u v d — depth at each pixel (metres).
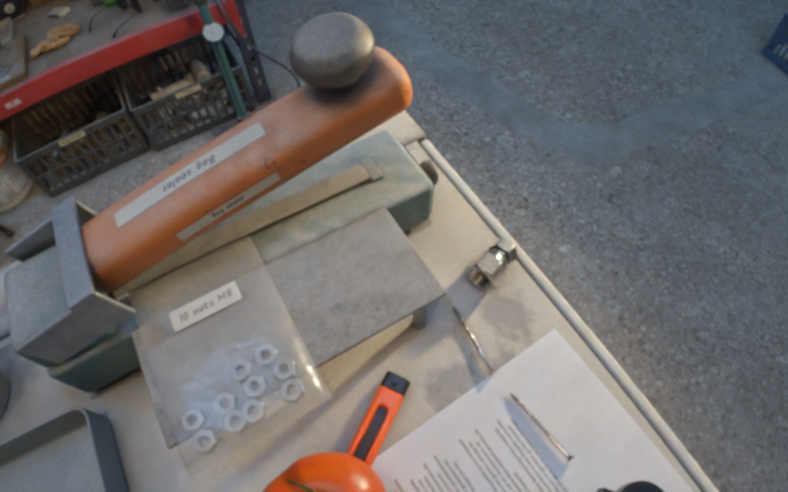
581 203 1.417
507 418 0.321
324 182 0.351
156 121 1.599
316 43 0.239
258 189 0.276
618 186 1.455
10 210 1.404
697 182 1.470
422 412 0.324
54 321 0.239
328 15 0.249
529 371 0.339
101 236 0.259
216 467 0.303
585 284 1.272
